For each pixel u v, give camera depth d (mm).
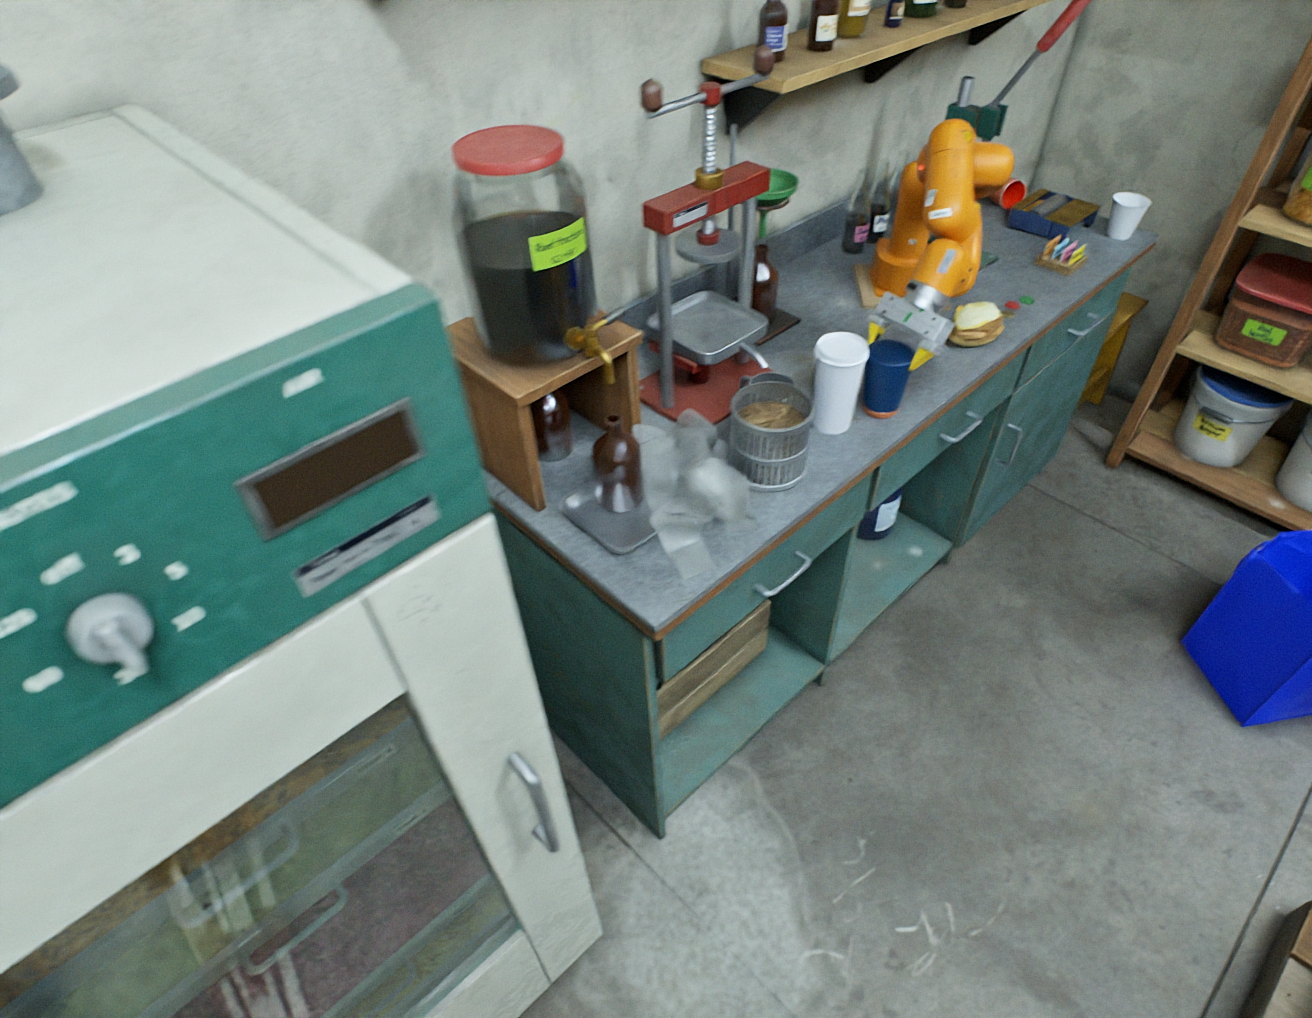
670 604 1177
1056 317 1749
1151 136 2405
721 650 1820
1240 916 1643
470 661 775
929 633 2177
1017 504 2531
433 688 755
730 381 1554
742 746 1850
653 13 1306
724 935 1637
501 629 784
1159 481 2599
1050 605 2238
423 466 609
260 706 611
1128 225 1961
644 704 1383
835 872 1725
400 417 567
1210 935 1618
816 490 1346
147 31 853
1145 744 1928
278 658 600
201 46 895
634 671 1333
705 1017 1531
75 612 468
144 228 631
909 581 2179
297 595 585
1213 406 2382
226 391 469
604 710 1569
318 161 1053
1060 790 1848
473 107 1170
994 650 2133
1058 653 2122
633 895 1697
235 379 474
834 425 1434
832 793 1854
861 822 1803
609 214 1467
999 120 1688
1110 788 1849
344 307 533
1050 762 1899
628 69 1329
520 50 1175
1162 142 2393
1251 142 2233
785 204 1504
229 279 565
